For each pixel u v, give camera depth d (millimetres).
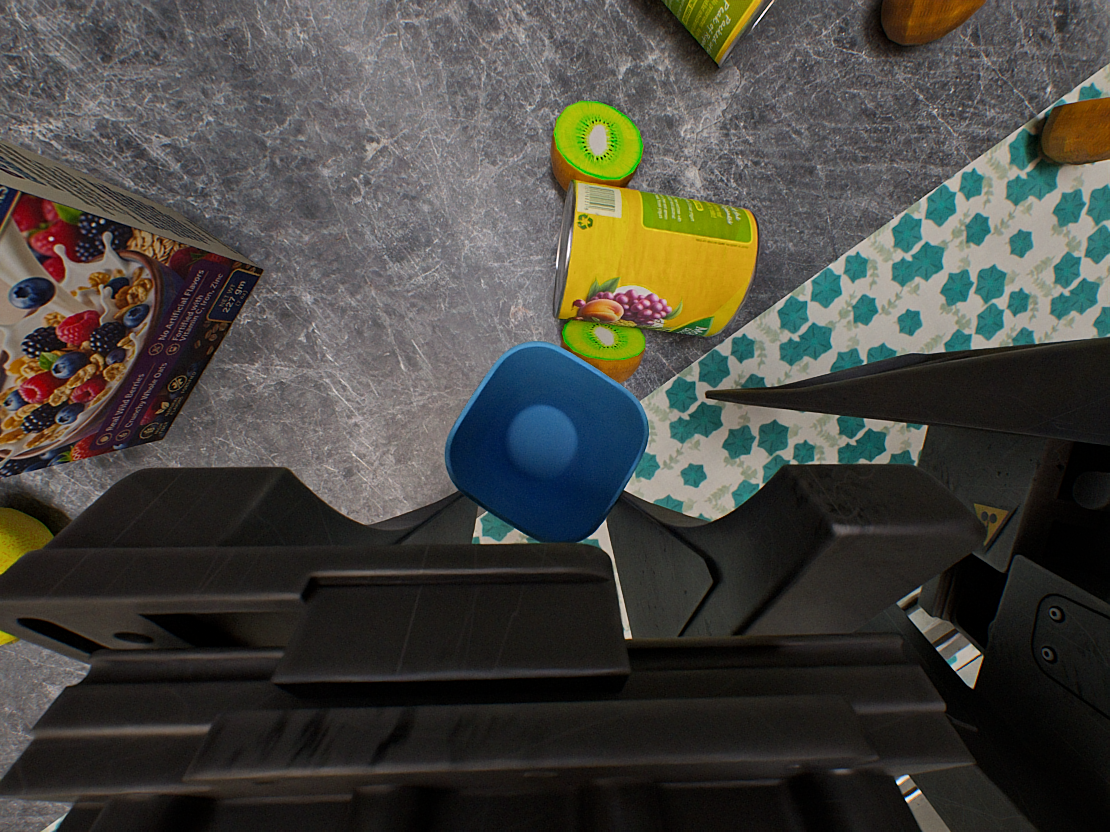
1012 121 266
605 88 240
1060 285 293
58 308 153
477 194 244
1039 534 94
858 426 300
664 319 213
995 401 80
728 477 298
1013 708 89
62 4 209
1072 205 283
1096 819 70
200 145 226
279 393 255
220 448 259
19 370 154
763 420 292
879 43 249
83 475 254
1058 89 264
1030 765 80
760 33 242
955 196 274
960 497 117
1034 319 297
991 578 123
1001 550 99
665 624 90
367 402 262
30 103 215
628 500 123
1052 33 257
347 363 256
